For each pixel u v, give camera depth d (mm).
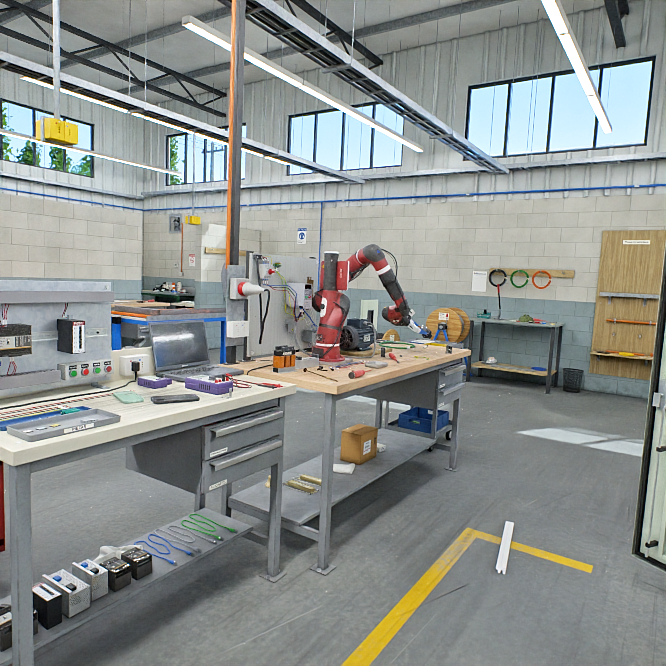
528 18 7186
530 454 4358
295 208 9710
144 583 2013
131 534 2753
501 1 6604
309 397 6040
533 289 7495
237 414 2116
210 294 9275
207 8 7314
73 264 7143
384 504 3261
